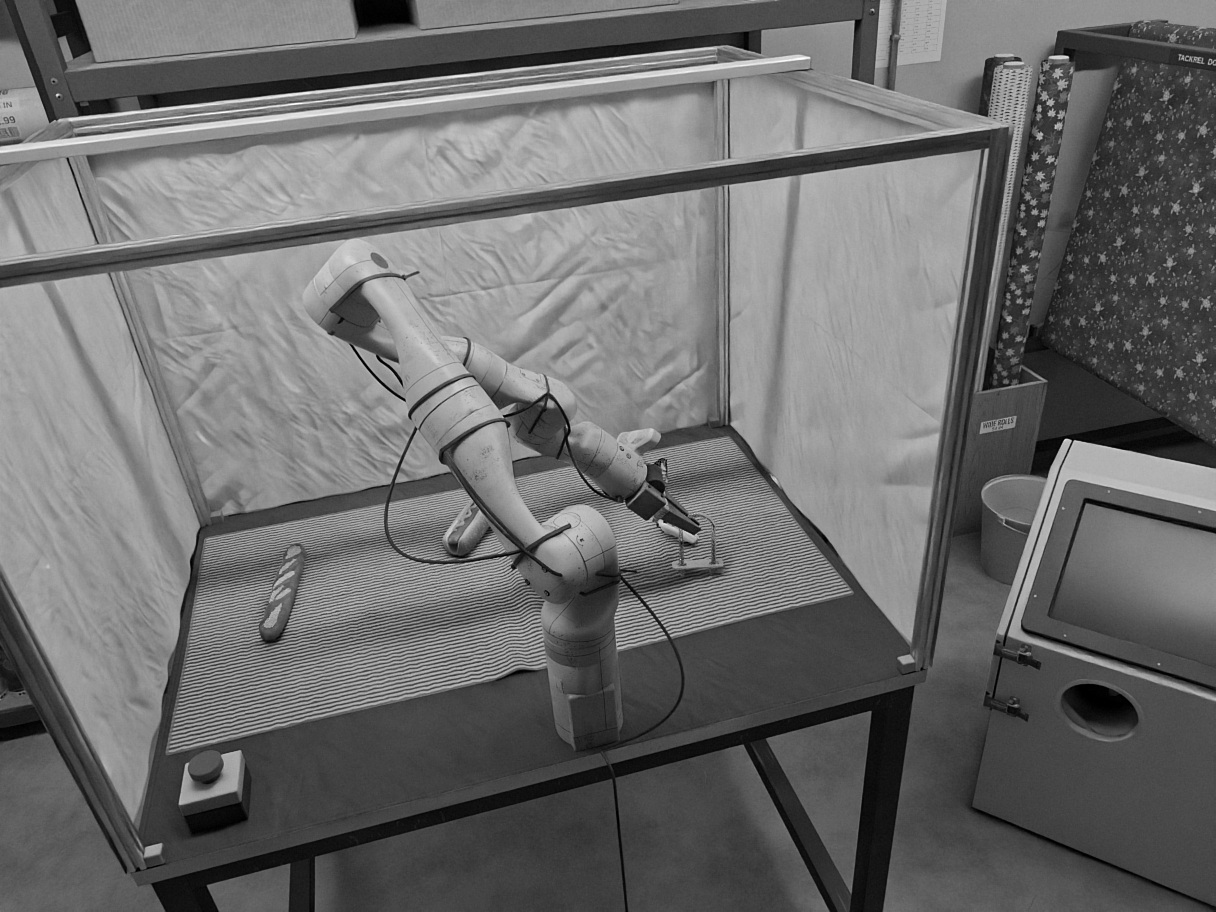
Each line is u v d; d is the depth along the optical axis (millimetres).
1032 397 2796
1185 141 2373
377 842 2155
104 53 1576
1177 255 2423
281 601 1478
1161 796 1816
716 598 1449
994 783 2038
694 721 1236
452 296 1664
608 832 2135
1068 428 3298
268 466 1731
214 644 1438
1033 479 2835
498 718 1265
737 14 1724
